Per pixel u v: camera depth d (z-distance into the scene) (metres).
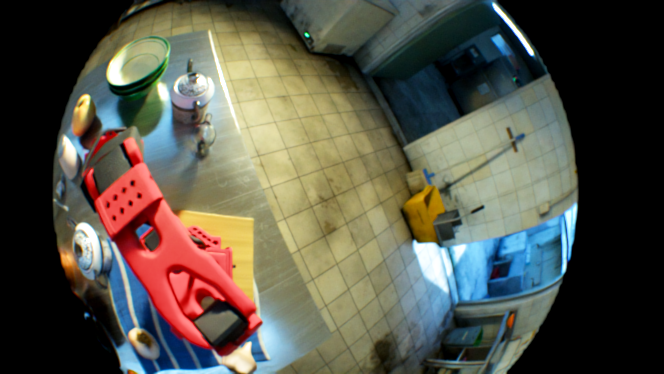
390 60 1.983
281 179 1.366
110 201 0.094
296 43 1.794
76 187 0.201
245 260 0.345
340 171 1.622
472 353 1.331
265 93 1.468
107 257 0.206
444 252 2.130
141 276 0.102
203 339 0.113
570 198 0.653
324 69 1.868
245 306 0.136
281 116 1.486
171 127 0.343
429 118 2.768
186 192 0.337
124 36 0.859
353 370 1.232
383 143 1.985
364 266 1.516
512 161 1.261
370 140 1.896
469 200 1.711
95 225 0.223
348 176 1.649
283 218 1.307
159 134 0.328
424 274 1.856
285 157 1.419
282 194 1.343
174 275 0.162
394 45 1.754
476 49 3.018
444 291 1.996
